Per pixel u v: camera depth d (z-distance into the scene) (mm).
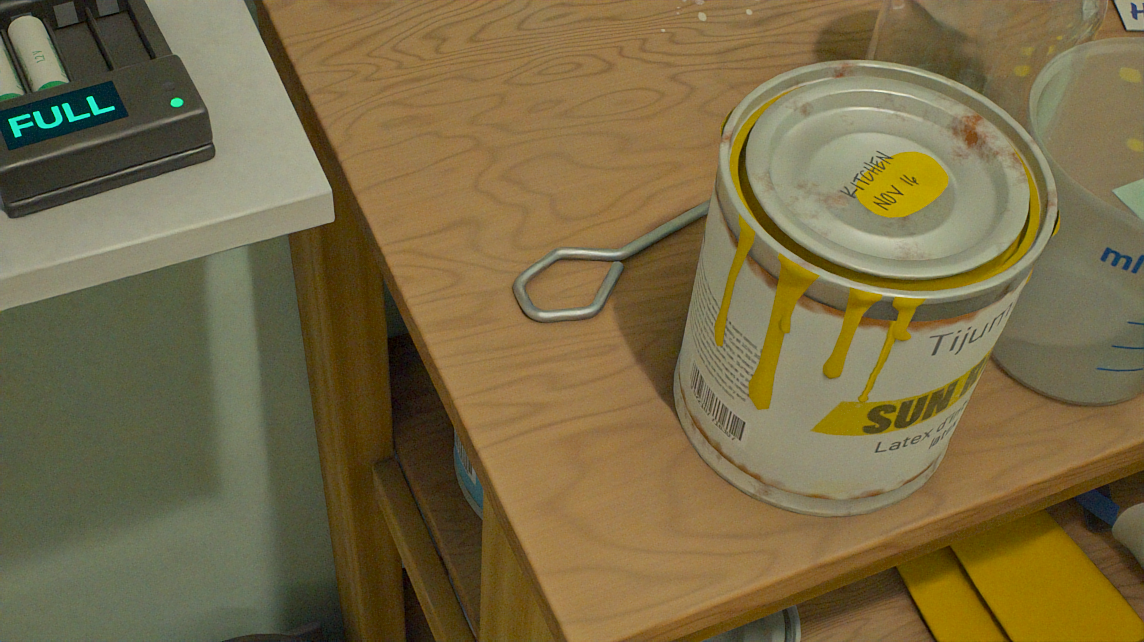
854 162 457
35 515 1030
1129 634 890
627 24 680
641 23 681
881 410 457
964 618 899
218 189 528
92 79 525
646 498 509
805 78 476
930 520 510
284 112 556
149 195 524
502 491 508
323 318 866
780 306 435
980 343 447
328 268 817
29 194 507
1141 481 986
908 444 479
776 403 468
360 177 606
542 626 547
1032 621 888
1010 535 927
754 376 466
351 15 674
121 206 520
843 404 456
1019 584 904
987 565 911
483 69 654
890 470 490
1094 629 888
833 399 455
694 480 515
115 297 896
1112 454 534
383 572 1112
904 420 465
